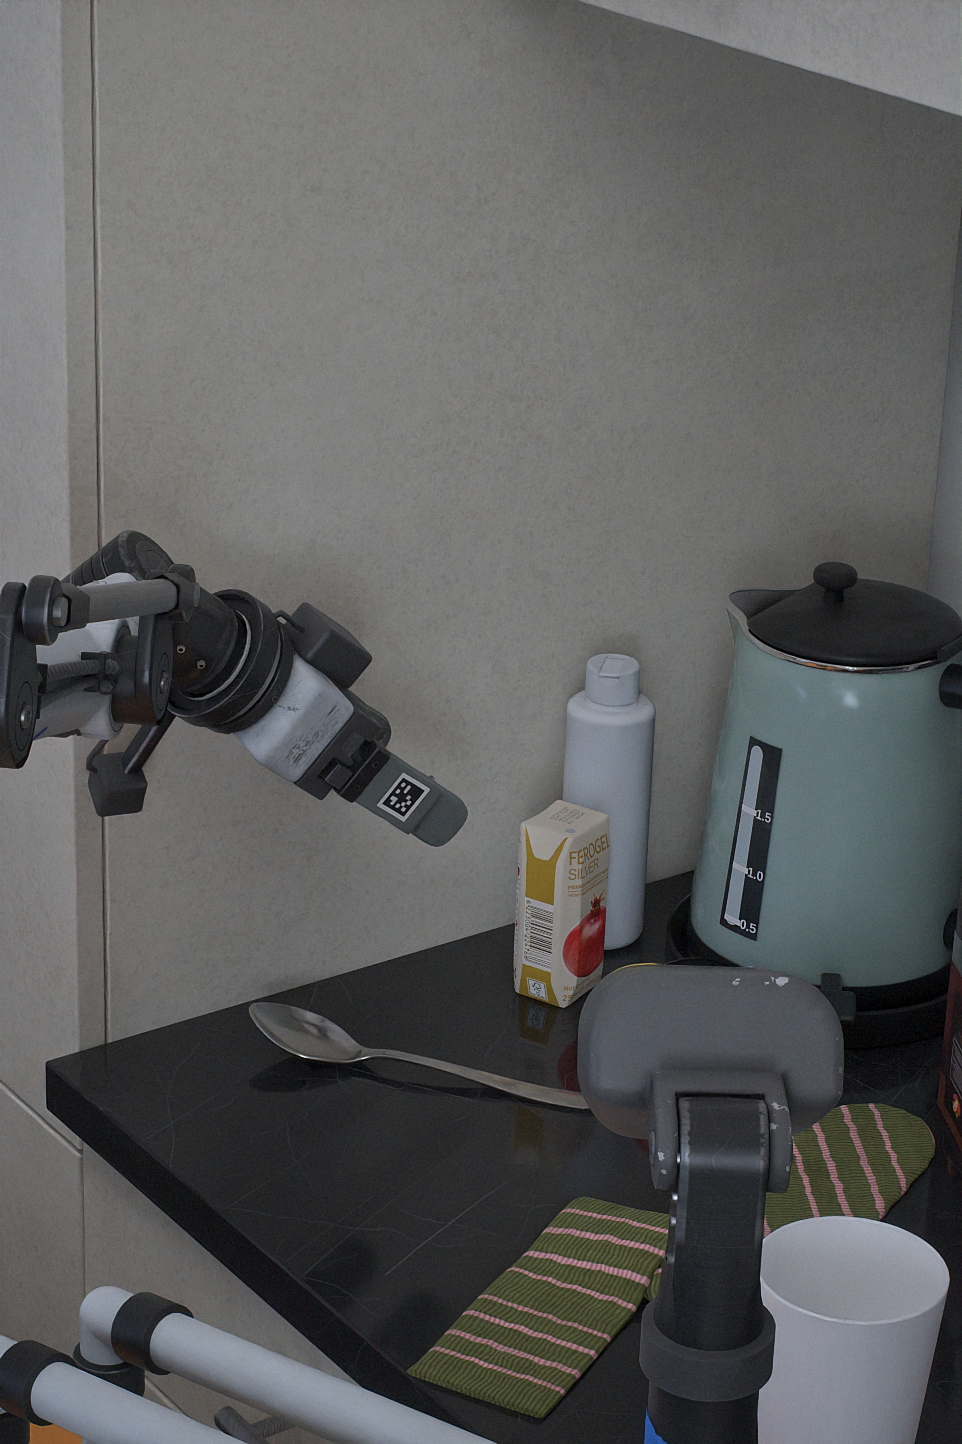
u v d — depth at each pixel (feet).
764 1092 2.727
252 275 5.506
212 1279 5.608
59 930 5.815
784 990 2.769
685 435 6.192
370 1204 5.416
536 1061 5.867
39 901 5.858
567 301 5.917
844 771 5.811
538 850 5.943
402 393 5.772
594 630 6.226
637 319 6.026
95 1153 5.884
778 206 6.131
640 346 6.052
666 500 6.220
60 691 4.499
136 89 5.258
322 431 5.700
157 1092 5.726
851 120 6.163
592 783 6.115
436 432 5.846
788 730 5.827
